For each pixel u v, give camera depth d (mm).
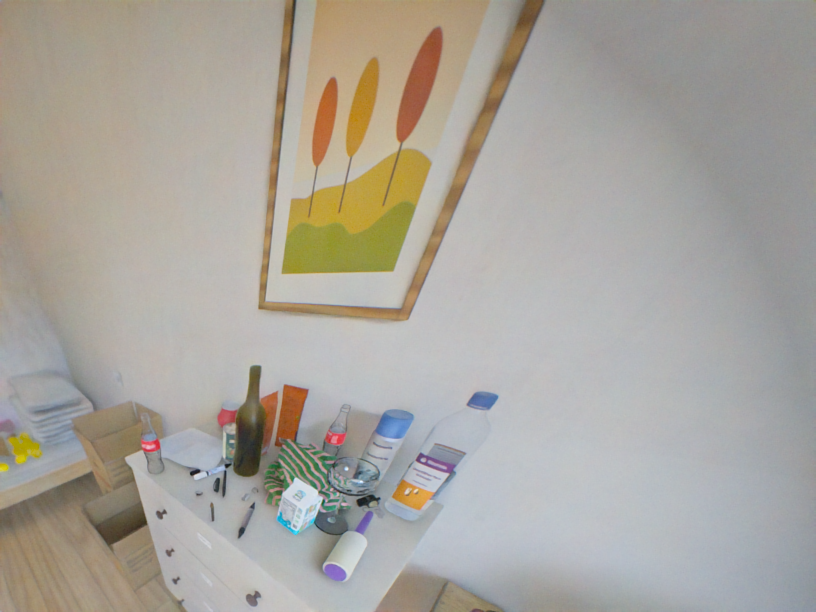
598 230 346
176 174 740
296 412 721
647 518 426
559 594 555
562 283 383
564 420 441
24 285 1921
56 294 1774
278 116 513
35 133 1120
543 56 321
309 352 702
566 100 323
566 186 348
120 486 1489
